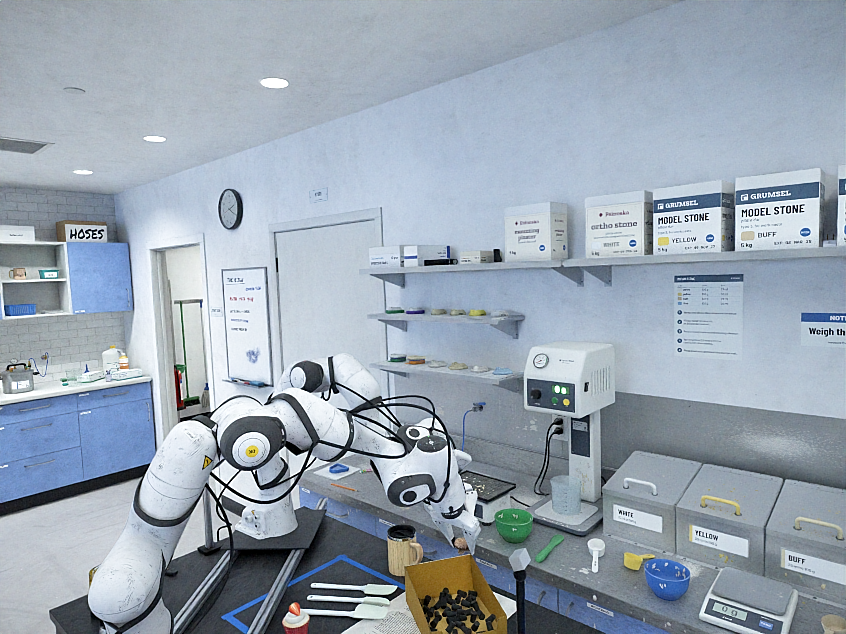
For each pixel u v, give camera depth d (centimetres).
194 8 175.2
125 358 511.9
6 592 323.5
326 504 220.7
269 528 189.2
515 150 229.6
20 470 434.9
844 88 156.1
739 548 154.1
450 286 259.2
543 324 227.5
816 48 159.6
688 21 181.6
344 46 208.4
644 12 189.4
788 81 164.7
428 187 263.4
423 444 127.3
